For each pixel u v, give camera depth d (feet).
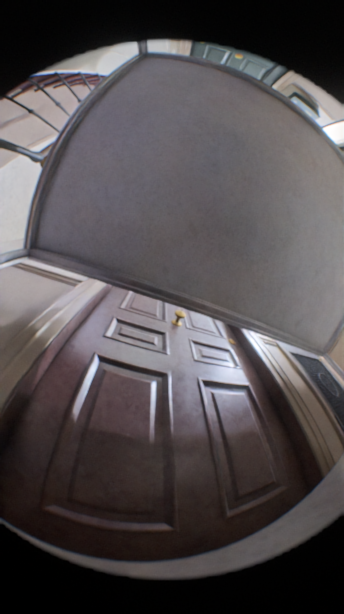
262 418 1.339
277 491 0.462
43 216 1.284
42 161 1.138
